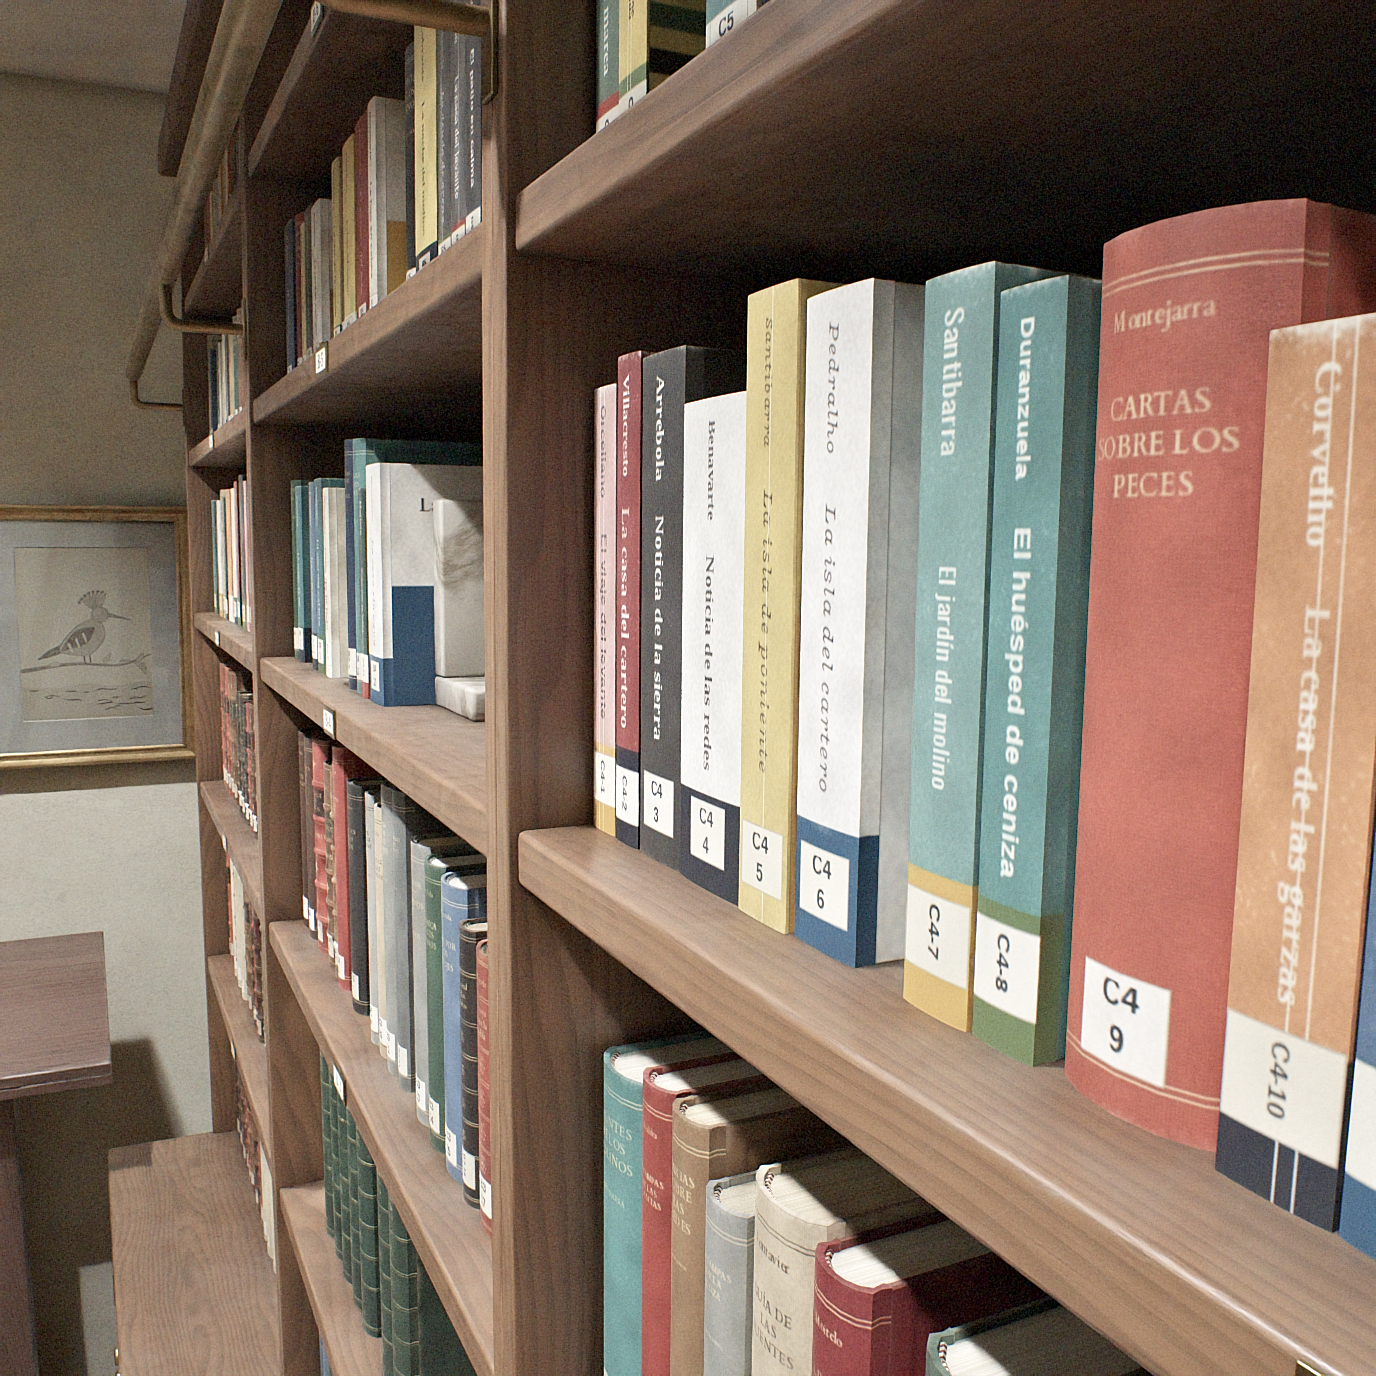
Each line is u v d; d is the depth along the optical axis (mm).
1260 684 230
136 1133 2460
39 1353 2423
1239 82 302
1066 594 282
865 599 348
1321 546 216
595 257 505
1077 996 280
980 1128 261
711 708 431
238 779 1877
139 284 2292
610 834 522
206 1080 2508
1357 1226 215
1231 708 241
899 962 366
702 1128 460
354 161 925
